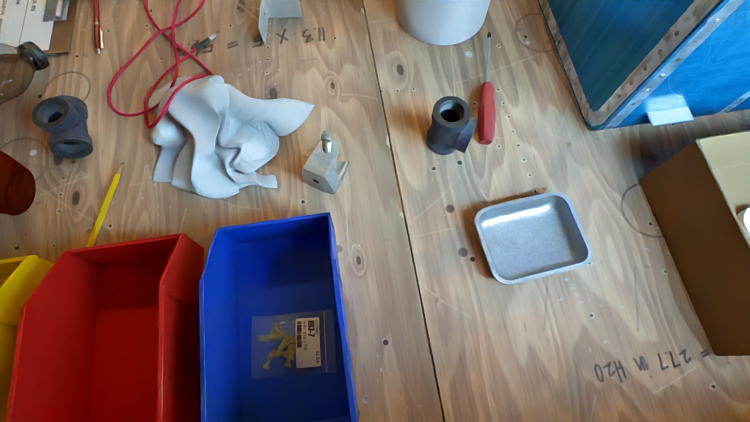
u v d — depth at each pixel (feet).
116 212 1.924
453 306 1.781
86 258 1.731
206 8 2.345
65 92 2.149
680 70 1.601
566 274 1.830
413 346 1.725
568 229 1.875
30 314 1.405
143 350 1.704
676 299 1.794
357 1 2.366
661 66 1.555
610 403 1.653
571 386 1.674
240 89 2.159
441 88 2.164
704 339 1.738
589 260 1.768
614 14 1.762
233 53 2.238
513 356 1.712
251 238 1.821
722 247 1.595
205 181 1.925
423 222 1.911
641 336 1.741
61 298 1.561
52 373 1.464
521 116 2.108
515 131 2.078
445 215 1.923
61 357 1.517
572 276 1.827
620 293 1.802
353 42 2.266
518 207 1.887
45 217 1.914
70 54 2.232
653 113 1.876
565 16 2.116
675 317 1.768
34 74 2.187
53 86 2.162
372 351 1.718
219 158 1.982
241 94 1.906
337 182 1.924
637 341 1.734
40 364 1.416
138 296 1.779
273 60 2.223
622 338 1.738
